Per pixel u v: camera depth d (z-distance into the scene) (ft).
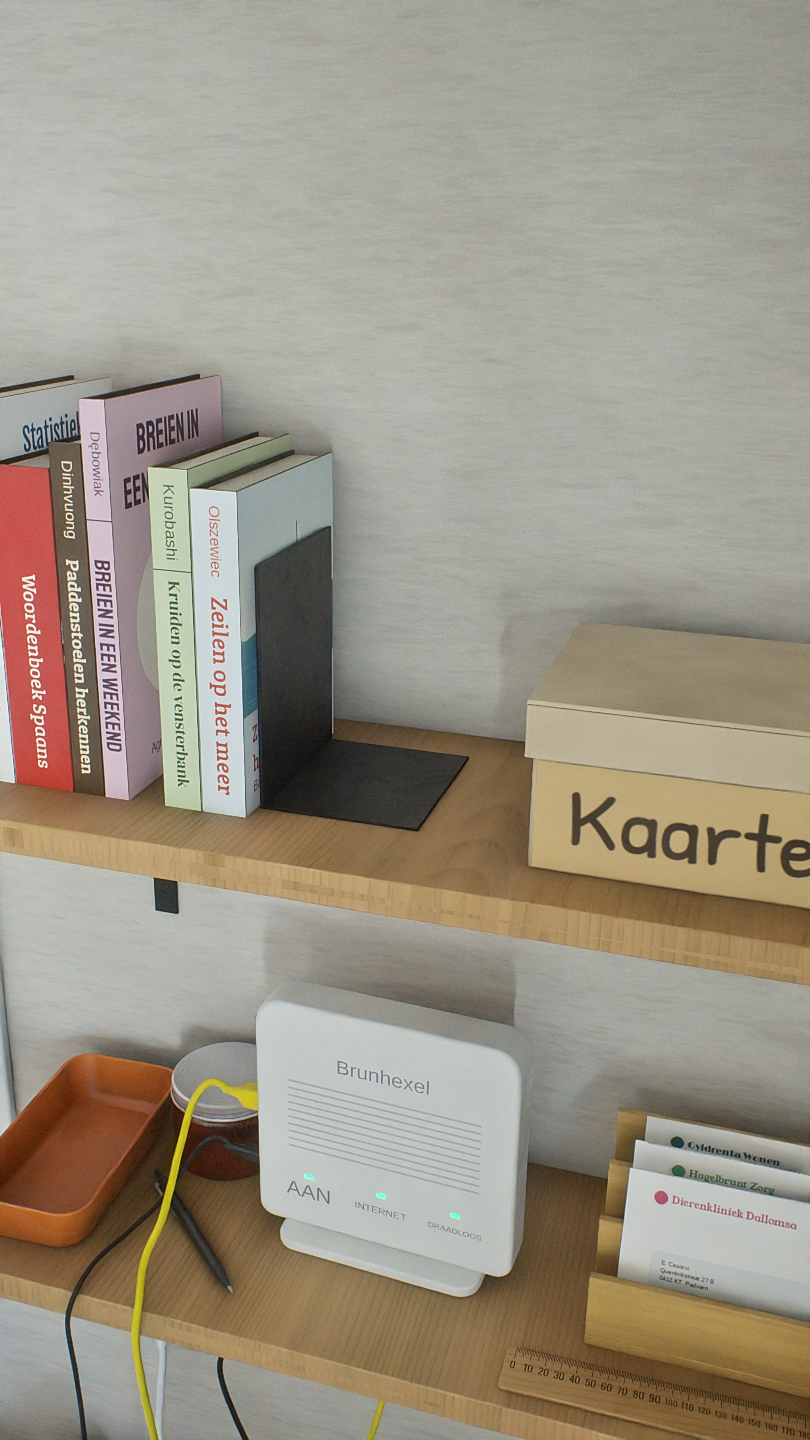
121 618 2.517
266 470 2.614
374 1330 2.838
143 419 2.507
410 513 2.885
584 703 2.248
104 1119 3.472
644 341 2.622
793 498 2.637
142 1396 2.910
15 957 3.651
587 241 2.591
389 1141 2.924
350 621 3.013
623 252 2.578
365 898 2.353
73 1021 3.665
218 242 2.812
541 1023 3.217
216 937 3.423
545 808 2.334
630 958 3.086
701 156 2.482
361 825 2.544
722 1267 2.744
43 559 2.509
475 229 2.647
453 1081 2.811
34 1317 4.121
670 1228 2.773
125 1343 4.037
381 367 2.797
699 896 2.294
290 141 2.697
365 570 2.961
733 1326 2.684
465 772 2.803
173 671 2.506
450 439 2.804
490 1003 3.241
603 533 2.773
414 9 2.545
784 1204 2.710
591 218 2.575
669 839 2.284
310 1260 3.027
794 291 2.511
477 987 3.237
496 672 2.948
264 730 2.560
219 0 2.647
